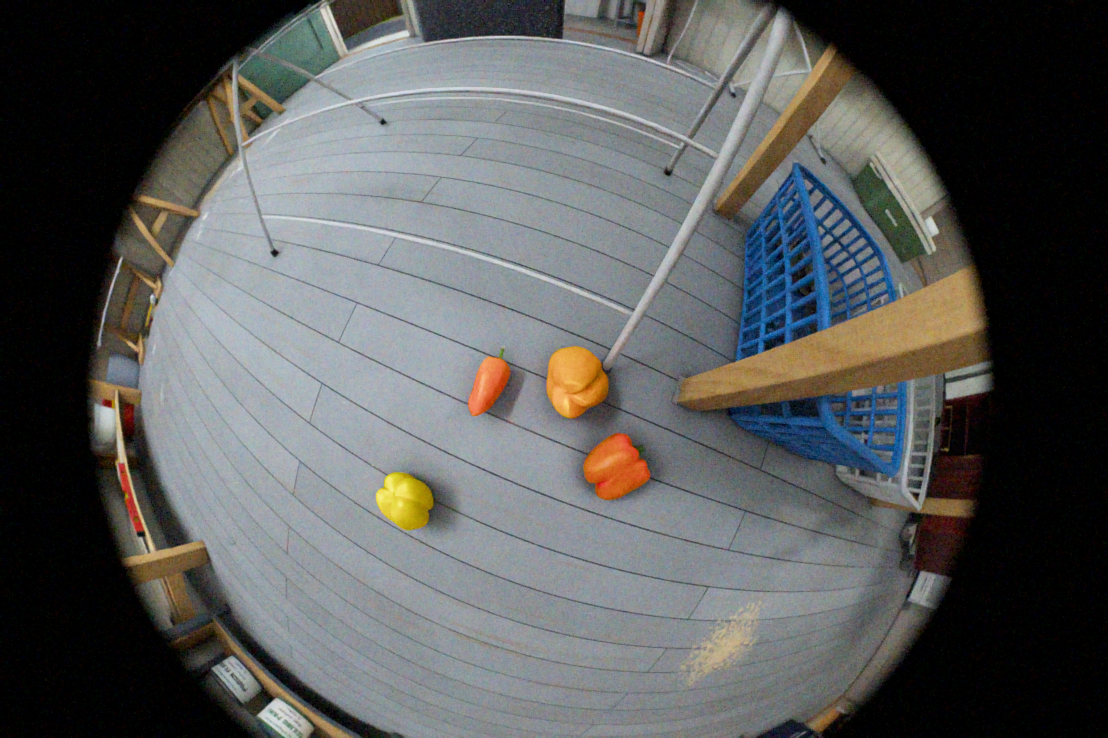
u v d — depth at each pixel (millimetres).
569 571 427
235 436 437
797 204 289
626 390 464
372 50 753
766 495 443
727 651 393
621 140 539
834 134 489
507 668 395
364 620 400
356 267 486
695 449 454
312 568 410
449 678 386
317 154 546
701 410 437
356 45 868
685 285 489
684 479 447
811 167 598
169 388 441
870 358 106
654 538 435
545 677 393
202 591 336
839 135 462
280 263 490
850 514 432
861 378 126
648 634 408
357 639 390
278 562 404
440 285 481
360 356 464
